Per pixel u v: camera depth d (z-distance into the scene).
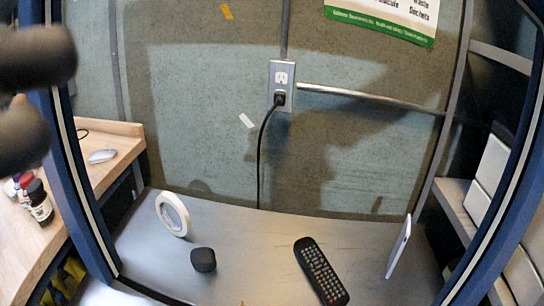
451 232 0.793
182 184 0.795
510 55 0.292
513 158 0.222
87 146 0.594
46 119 0.210
